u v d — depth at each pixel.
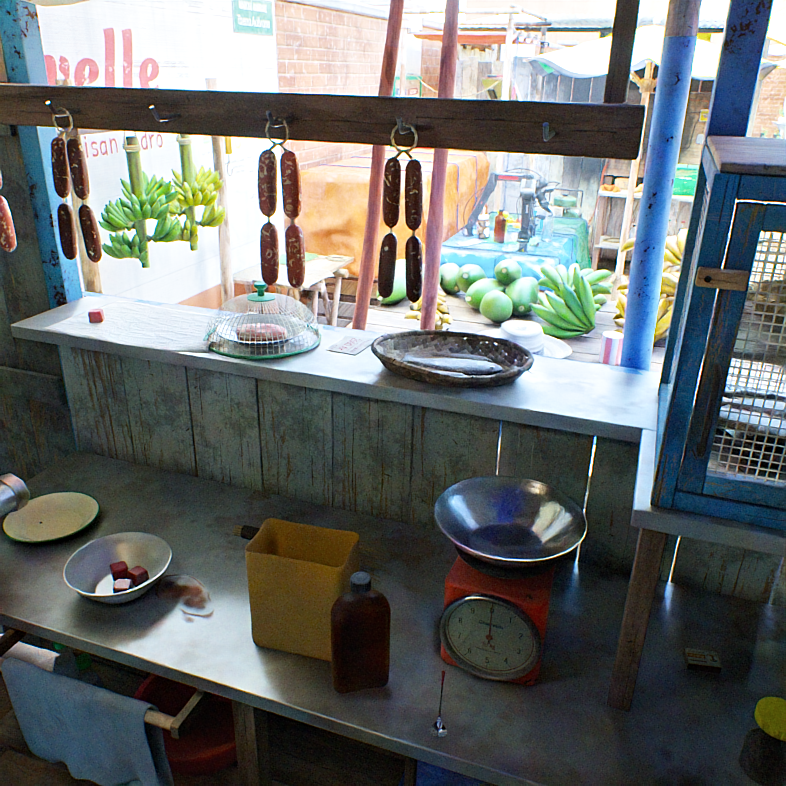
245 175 4.201
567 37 18.452
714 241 0.835
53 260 1.734
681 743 1.090
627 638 1.085
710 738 1.099
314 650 1.222
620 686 1.123
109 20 3.028
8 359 1.954
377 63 5.773
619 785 1.023
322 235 4.724
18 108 1.314
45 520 1.583
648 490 1.027
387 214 1.095
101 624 1.296
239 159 4.115
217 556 1.482
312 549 1.263
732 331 0.868
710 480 0.950
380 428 1.534
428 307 2.436
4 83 1.340
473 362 1.413
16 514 1.565
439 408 1.324
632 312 1.426
